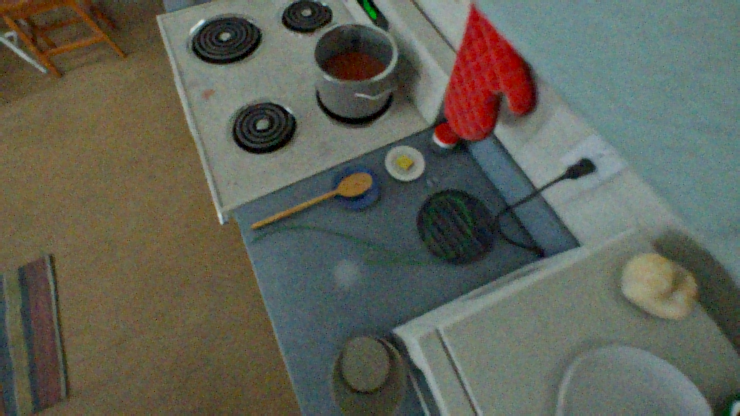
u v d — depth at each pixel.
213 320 1.416
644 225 0.443
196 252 1.545
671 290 0.317
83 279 1.480
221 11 0.948
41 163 1.734
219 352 1.362
